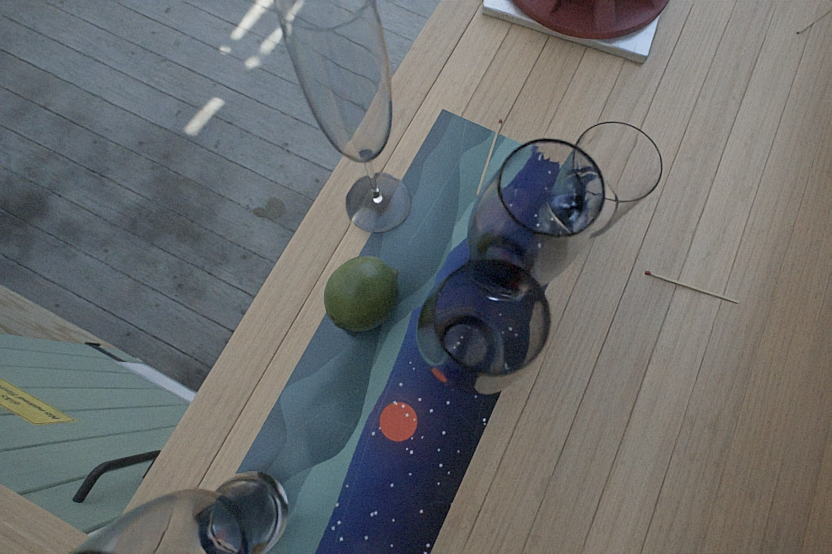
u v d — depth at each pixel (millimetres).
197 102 1498
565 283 426
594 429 391
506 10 497
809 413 400
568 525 370
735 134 475
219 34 1574
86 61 1530
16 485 444
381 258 427
